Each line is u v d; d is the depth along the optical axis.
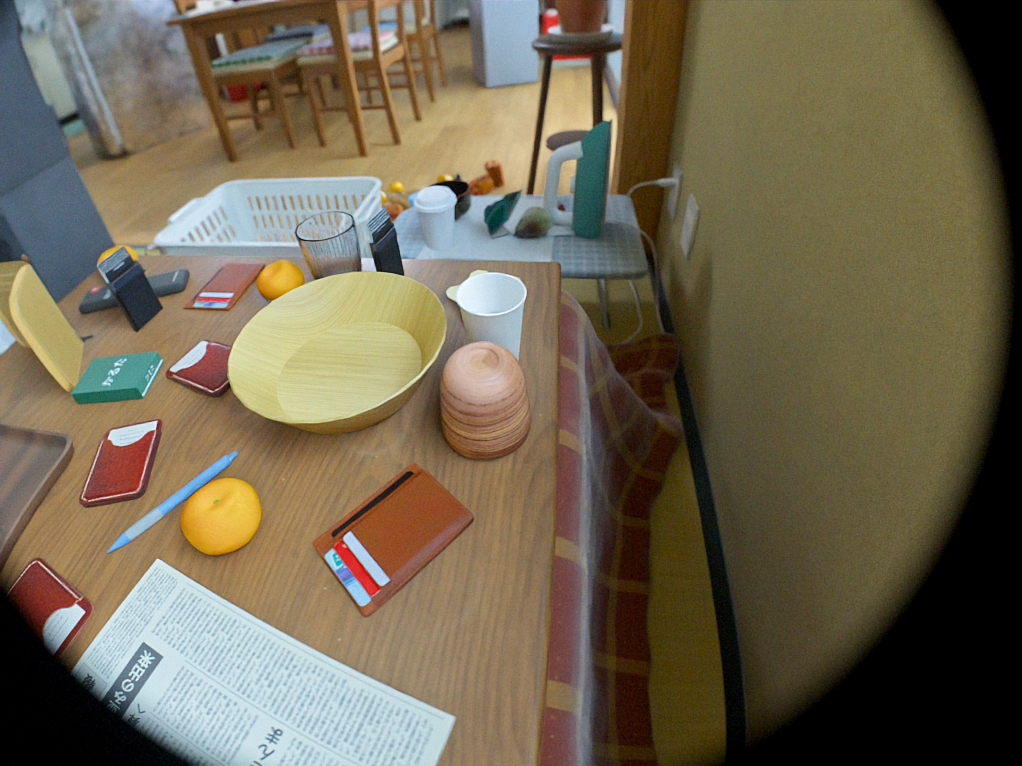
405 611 0.331
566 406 0.507
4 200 0.960
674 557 0.693
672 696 0.543
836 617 0.372
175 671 0.293
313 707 0.276
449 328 0.581
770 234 0.599
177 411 0.508
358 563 0.356
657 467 0.797
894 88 0.340
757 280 0.639
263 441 0.468
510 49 2.867
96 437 0.484
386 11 5.008
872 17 0.358
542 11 5.032
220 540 0.349
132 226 1.862
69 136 3.404
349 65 1.975
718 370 0.787
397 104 2.905
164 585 0.346
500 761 0.250
